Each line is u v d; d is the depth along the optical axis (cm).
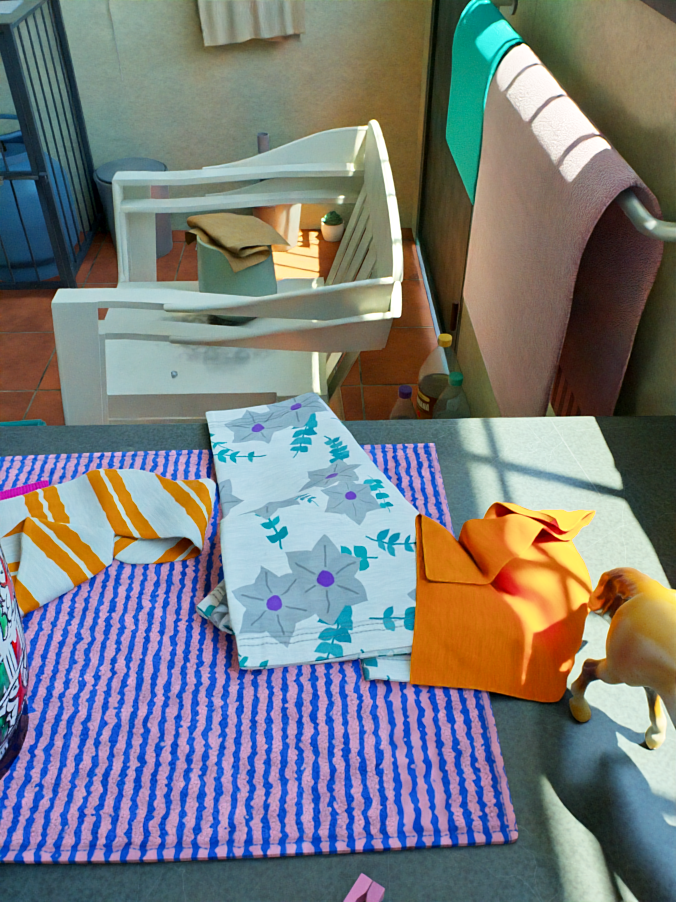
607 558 54.9
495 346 108.2
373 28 244.7
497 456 63.1
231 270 137.1
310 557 51.0
